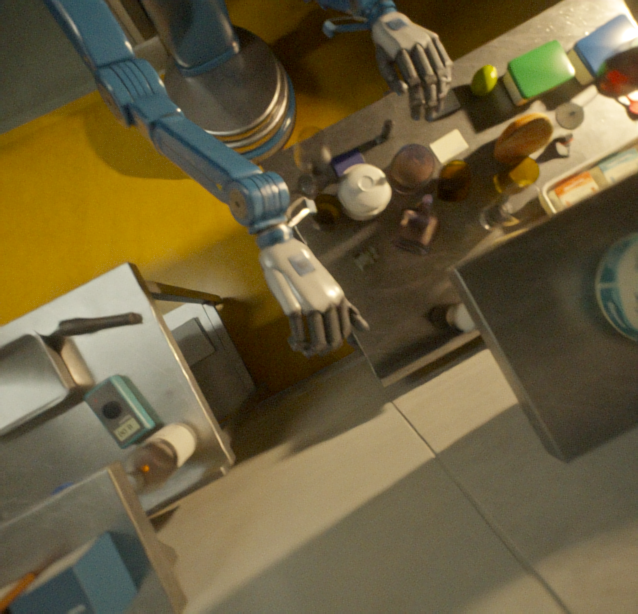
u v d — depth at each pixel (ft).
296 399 4.899
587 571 0.880
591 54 2.897
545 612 0.842
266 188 1.839
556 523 1.036
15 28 6.030
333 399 3.825
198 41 4.557
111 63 2.346
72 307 2.812
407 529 1.318
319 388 4.816
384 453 2.001
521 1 6.086
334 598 1.188
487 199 3.007
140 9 4.997
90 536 1.543
